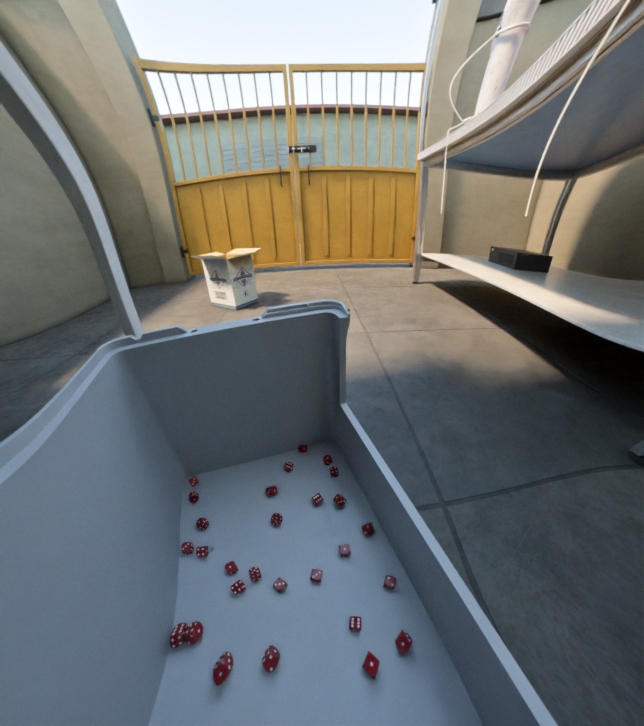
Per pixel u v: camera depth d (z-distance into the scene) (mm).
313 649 257
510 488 443
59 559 169
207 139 4132
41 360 1033
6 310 1257
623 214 1500
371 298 1545
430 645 254
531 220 2205
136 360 349
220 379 415
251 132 4140
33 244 1396
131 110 1572
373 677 228
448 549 362
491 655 181
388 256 2423
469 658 211
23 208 1368
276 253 2354
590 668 251
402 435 594
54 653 162
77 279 1705
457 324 1170
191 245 2240
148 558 274
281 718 220
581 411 605
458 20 1452
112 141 1694
